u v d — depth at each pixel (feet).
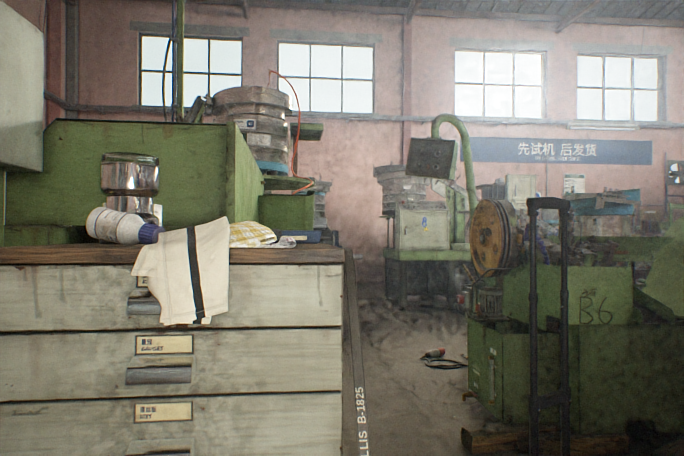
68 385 1.993
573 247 7.897
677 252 9.529
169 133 4.397
